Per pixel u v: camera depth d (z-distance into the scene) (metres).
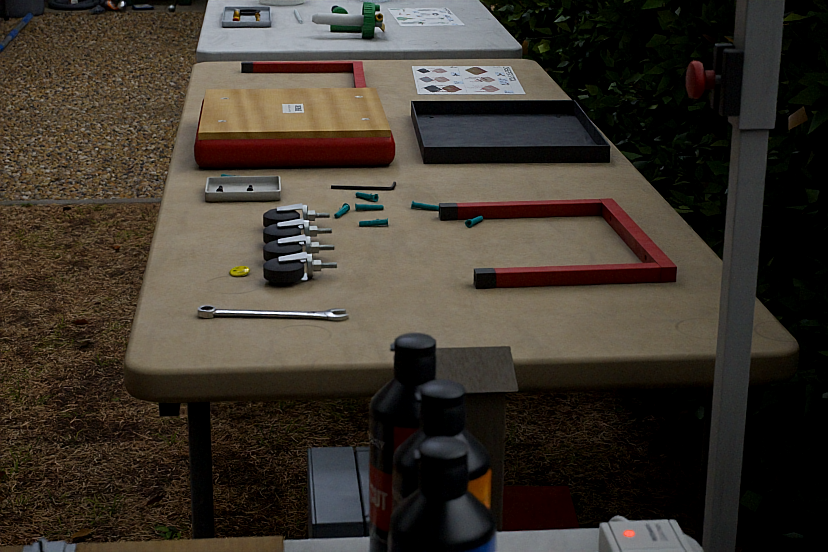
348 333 1.719
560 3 4.207
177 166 2.433
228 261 1.966
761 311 1.799
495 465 1.491
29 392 3.477
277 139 2.408
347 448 1.607
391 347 1.141
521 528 2.550
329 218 2.158
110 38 8.034
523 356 1.655
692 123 2.954
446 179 2.368
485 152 2.460
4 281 4.222
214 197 2.228
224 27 3.740
